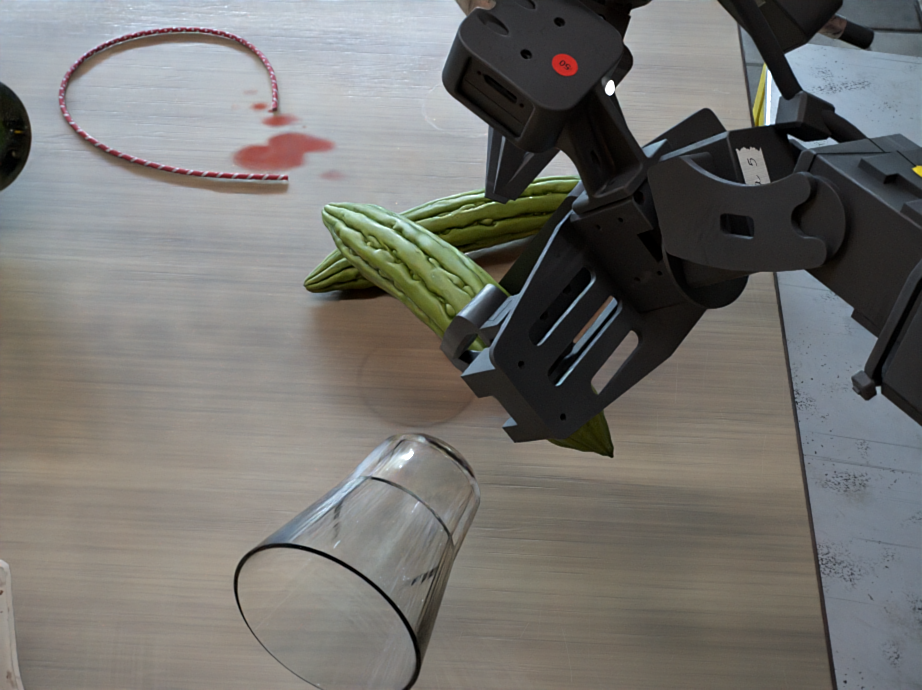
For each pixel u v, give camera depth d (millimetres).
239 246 804
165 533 672
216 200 829
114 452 704
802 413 863
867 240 390
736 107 899
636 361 491
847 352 897
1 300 771
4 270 786
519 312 465
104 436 710
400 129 876
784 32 617
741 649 638
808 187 396
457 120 884
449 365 747
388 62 922
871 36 630
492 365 464
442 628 641
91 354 746
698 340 764
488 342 505
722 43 944
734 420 727
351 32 943
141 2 959
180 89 898
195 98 892
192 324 763
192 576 657
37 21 942
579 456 709
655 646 638
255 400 728
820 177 398
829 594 777
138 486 690
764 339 766
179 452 705
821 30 628
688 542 676
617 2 571
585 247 486
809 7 602
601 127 459
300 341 756
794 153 464
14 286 778
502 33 449
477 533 677
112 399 726
